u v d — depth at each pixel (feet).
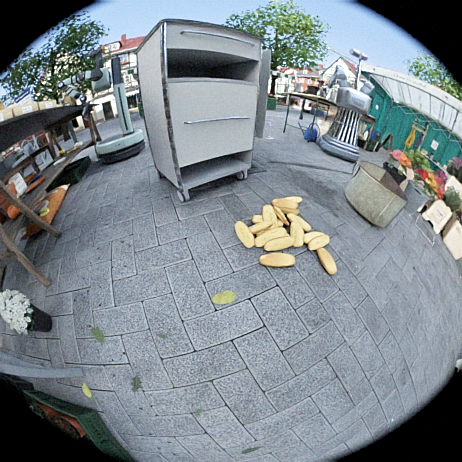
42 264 1.517
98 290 1.430
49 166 2.674
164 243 1.984
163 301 1.449
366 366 0.738
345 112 3.462
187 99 1.312
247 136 2.234
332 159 4.527
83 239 1.950
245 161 2.790
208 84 1.271
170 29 0.450
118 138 3.583
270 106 19.754
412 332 0.782
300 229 1.958
